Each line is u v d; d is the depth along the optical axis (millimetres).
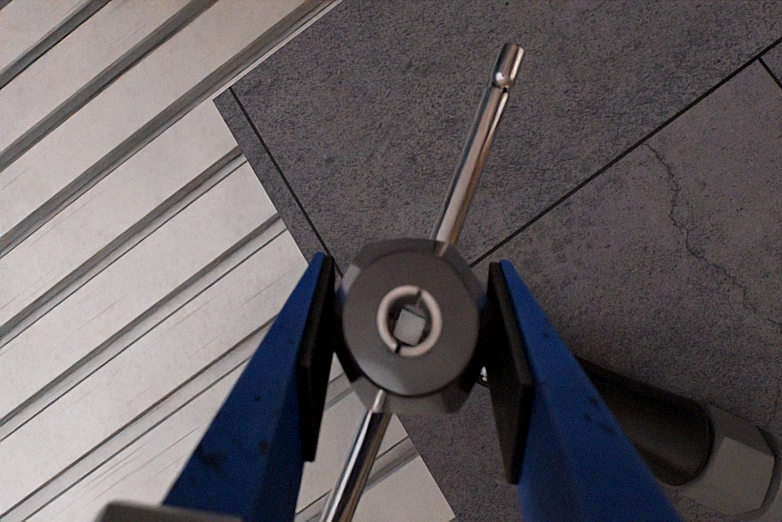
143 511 53
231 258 312
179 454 292
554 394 69
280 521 70
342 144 296
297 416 81
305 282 98
